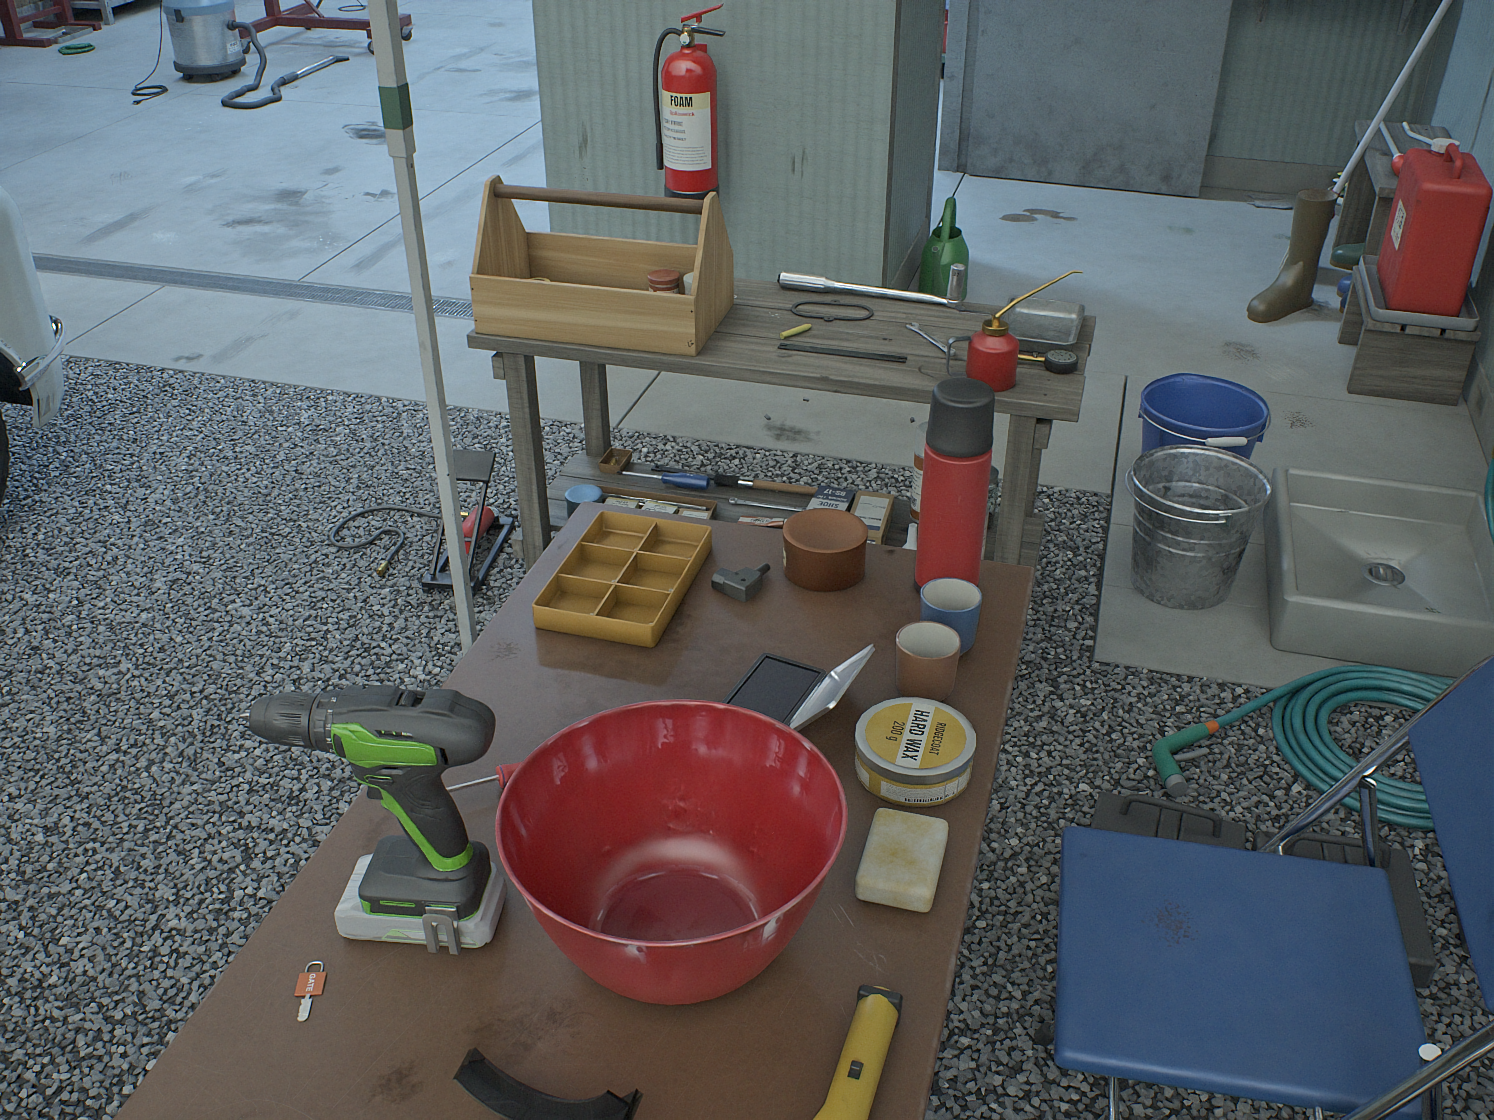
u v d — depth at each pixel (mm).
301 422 3540
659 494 2781
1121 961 1471
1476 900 1270
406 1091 1054
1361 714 2538
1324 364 3828
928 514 1557
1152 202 5013
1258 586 2890
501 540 3023
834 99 3600
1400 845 2252
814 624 1577
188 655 2692
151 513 3156
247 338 3990
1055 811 2322
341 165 5417
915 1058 1080
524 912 1210
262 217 4895
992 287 4307
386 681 2625
